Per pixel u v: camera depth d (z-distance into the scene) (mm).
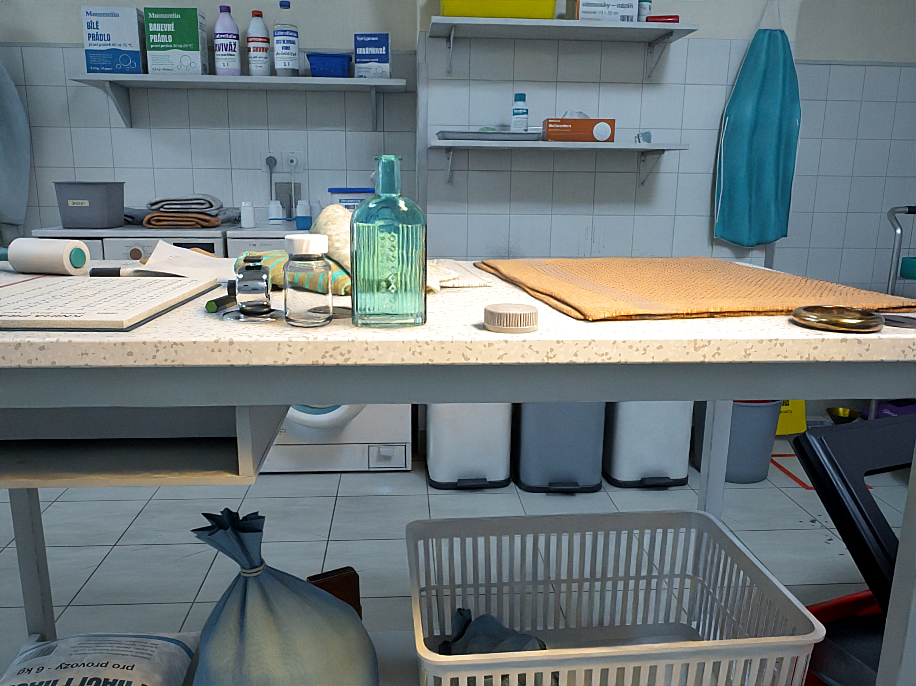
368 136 2876
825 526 2220
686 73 2516
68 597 1805
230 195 2891
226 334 680
